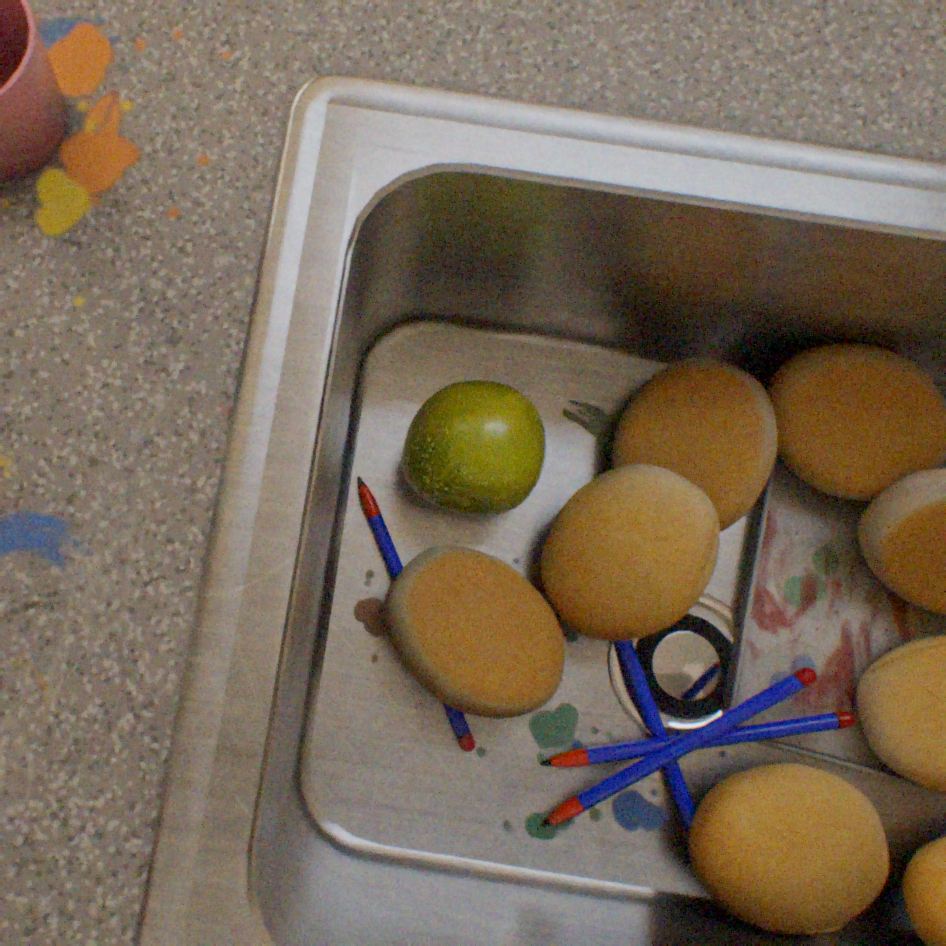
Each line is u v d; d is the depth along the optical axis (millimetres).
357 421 551
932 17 420
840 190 399
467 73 411
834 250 419
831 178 400
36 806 345
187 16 416
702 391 506
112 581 363
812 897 457
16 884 340
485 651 478
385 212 416
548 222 433
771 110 409
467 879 486
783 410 502
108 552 365
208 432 376
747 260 439
